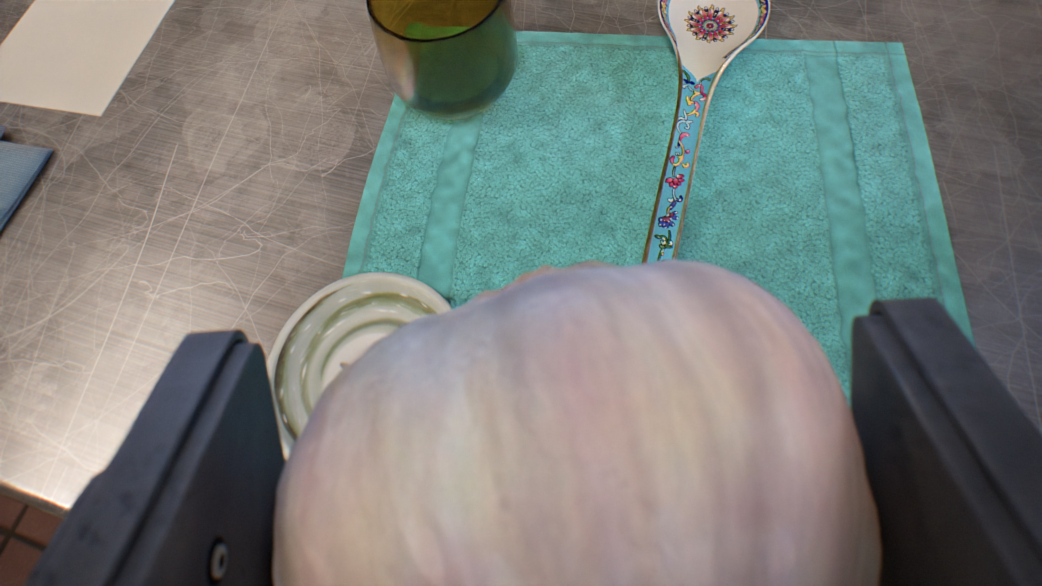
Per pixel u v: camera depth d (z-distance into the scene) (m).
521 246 0.451
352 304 0.427
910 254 0.421
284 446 0.377
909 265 0.417
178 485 0.069
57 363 0.447
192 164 0.521
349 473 0.067
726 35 0.522
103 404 0.429
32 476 0.410
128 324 0.456
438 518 0.063
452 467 0.064
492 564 0.061
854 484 0.068
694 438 0.062
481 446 0.064
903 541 0.074
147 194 0.511
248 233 0.484
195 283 0.467
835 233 0.433
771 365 0.069
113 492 0.067
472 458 0.064
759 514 0.062
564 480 0.060
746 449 0.064
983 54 0.499
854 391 0.084
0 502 1.269
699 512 0.060
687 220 0.448
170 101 0.558
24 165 0.531
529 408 0.064
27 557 1.213
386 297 0.426
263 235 0.481
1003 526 0.058
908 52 0.506
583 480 0.060
